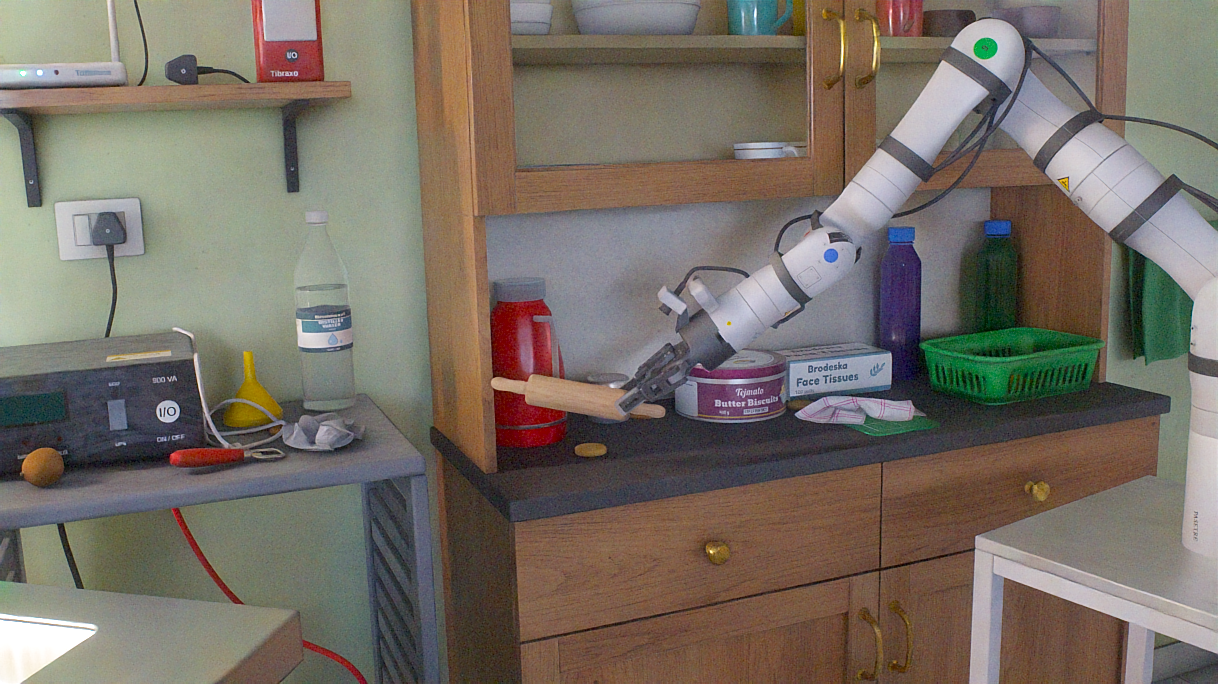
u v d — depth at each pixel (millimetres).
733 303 1378
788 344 1980
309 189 1661
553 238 1793
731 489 1505
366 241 1702
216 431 1336
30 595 999
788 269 1357
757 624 1553
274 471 1275
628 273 1849
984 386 1876
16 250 1529
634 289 1857
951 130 1313
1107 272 1854
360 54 1658
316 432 1362
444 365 1672
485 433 1496
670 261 1873
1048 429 1681
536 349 1613
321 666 1774
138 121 1562
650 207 1846
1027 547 1262
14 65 1326
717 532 1507
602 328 1846
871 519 1598
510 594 1440
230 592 1626
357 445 1377
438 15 1520
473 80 1400
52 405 1275
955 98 1302
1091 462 1740
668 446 1604
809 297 1365
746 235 1918
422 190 1706
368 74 1667
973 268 2104
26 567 1593
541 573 1422
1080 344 1875
